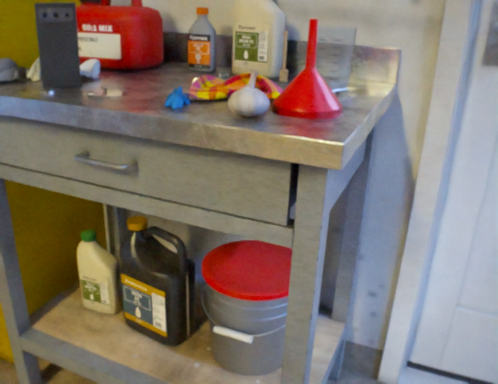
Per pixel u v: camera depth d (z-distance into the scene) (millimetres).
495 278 1285
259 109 731
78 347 1191
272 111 794
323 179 719
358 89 1008
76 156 863
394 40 1082
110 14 1103
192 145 736
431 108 1087
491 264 1278
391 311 1317
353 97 926
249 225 801
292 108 759
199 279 1501
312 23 749
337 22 1121
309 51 766
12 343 1244
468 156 1199
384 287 1301
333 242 1320
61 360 1171
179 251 1134
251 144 693
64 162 932
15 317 1197
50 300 1368
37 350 1203
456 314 1353
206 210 829
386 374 1378
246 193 783
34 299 1403
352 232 1215
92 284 1292
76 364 1149
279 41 1071
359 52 1106
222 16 1233
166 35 1299
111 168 886
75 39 919
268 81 884
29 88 935
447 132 1089
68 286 1538
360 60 1111
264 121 731
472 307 1340
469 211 1243
